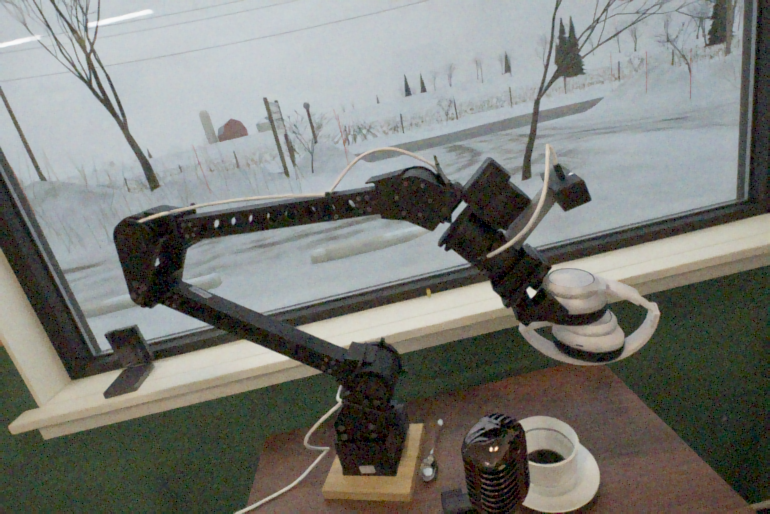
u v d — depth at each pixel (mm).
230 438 939
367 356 634
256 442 947
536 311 493
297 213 559
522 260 506
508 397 788
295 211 558
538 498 576
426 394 946
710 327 955
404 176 512
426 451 709
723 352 978
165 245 604
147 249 586
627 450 626
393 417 682
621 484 578
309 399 925
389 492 628
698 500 535
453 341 911
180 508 984
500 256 522
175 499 976
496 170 488
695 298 929
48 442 904
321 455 717
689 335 956
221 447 944
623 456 618
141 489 960
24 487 933
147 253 589
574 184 446
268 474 739
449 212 508
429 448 714
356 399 619
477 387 834
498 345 923
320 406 933
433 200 508
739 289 931
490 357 931
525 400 771
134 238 584
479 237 521
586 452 620
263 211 565
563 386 783
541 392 781
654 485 567
